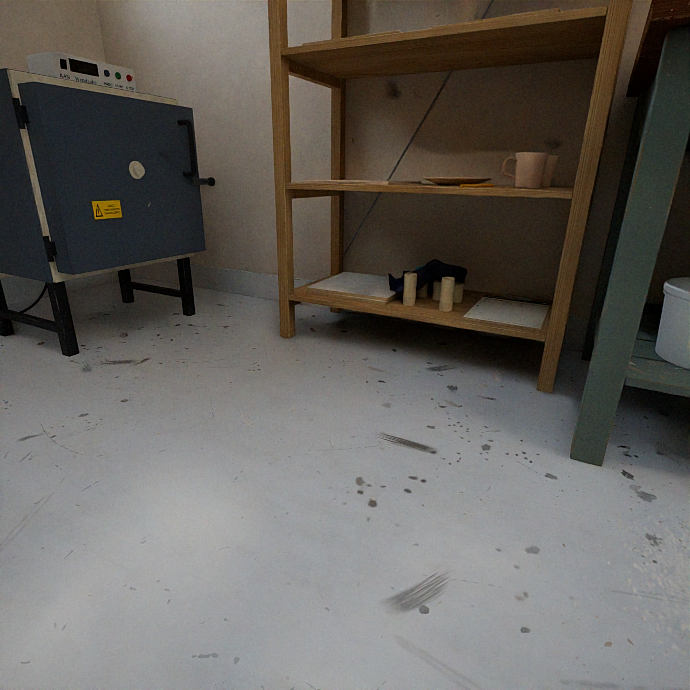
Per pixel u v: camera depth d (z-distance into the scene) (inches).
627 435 40.64
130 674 20.79
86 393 46.76
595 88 38.44
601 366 33.75
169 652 21.76
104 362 54.34
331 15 62.12
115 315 71.91
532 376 52.30
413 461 36.50
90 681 20.48
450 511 31.15
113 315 71.90
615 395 33.92
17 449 37.28
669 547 28.39
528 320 50.75
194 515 30.43
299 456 36.92
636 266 30.75
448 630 23.01
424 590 25.20
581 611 24.12
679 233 51.50
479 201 60.56
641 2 47.02
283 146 54.18
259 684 20.46
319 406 44.87
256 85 70.76
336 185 52.54
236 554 27.39
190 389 47.96
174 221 61.33
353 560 27.09
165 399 45.78
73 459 36.11
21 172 48.28
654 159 28.52
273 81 52.14
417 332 66.27
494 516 30.75
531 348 60.79
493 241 61.30
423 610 24.05
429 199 63.60
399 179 64.73
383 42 45.33
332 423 41.86
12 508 30.81
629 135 50.89
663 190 28.79
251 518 30.25
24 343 59.86
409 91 60.42
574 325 59.19
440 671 21.11
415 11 57.13
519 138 56.07
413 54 49.56
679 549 28.25
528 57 50.08
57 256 50.81
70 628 22.83
